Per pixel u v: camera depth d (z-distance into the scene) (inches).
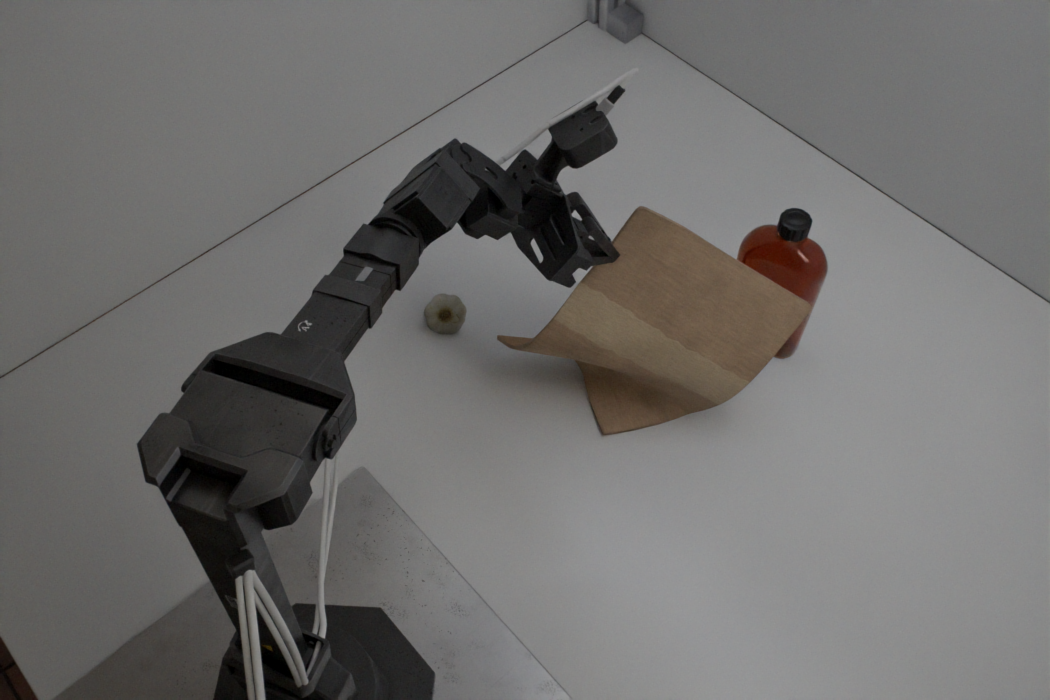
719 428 42.52
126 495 41.29
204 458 22.10
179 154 43.58
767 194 50.05
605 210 49.66
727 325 38.08
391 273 27.46
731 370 39.14
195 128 43.26
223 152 45.26
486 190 32.30
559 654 37.21
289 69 44.79
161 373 44.68
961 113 43.53
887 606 38.00
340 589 38.23
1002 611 37.81
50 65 36.70
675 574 38.89
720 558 39.22
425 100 52.68
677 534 39.83
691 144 52.14
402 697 35.55
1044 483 40.77
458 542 39.82
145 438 22.36
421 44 49.69
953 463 41.37
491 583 38.83
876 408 42.93
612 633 37.62
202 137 43.85
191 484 22.46
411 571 38.58
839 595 38.28
